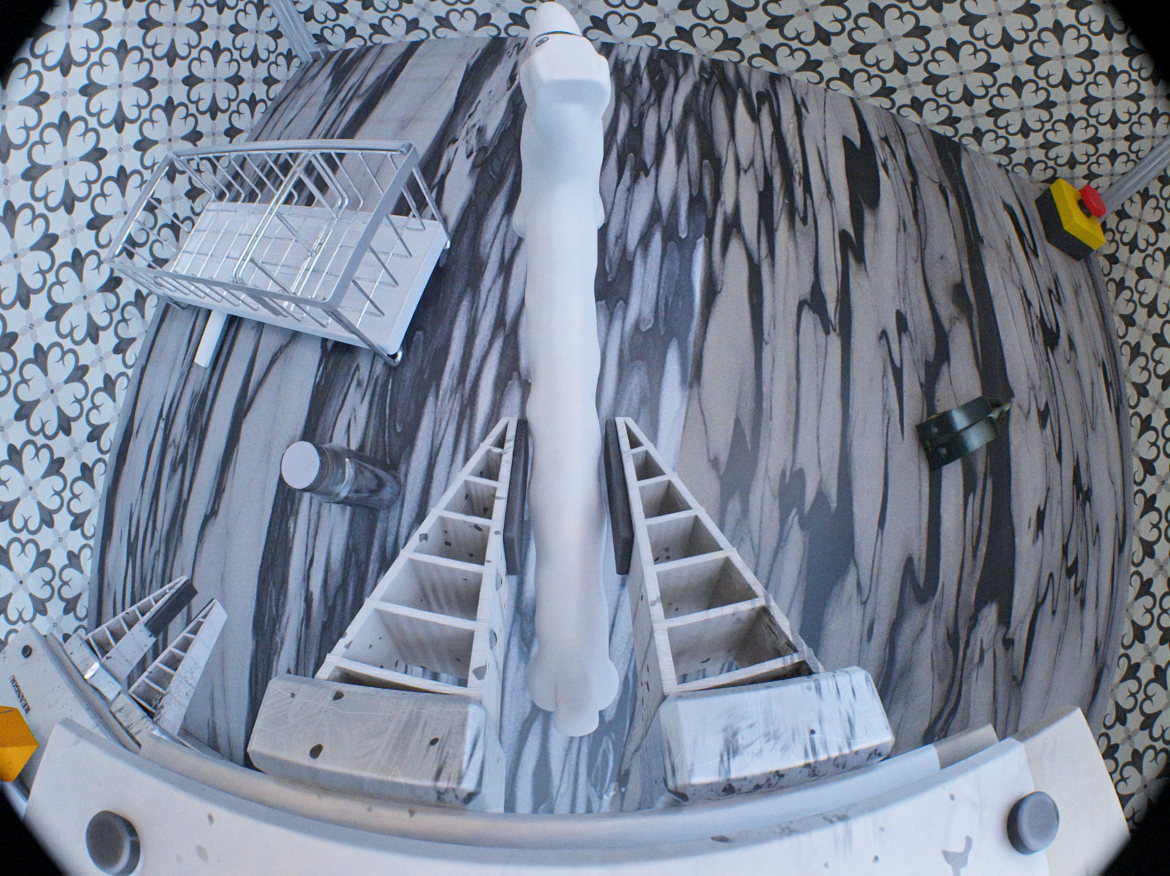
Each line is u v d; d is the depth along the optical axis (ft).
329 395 1.070
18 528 0.687
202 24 0.852
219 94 1.092
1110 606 0.856
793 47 1.161
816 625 0.926
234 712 0.897
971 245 1.130
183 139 1.033
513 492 0.254
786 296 1.093
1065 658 0.841
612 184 1.176
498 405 1.051
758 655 0.193
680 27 1.211
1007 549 0.933
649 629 0.185
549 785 0.866
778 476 1.000
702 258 1.119
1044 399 1.016
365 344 0.920
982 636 0.888
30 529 0.734
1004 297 1.090
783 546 0.967
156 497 1.026
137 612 0.448
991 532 0.946
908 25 0.894
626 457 0.277
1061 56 0.652
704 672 0.915
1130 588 0.852
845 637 0.916
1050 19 0.564
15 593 0.651
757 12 1.071
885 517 0.970
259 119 1.339
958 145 1.234
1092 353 1.045
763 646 0.189
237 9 0.950
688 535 0.244
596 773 0.871
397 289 1.027
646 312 1.090
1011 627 0.885
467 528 0.231
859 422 1.020
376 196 1.199
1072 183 1.075
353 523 1.002
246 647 0.938
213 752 0.852
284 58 1.305
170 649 0.428
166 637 0.938
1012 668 0.858
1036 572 0.911
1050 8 0.530
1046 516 0.943
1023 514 0.949
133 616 0.451
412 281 1.030
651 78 1.279
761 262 1.115
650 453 0.281
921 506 0.971
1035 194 1.195
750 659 0.200
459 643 0.183
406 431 1.045
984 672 0.865
